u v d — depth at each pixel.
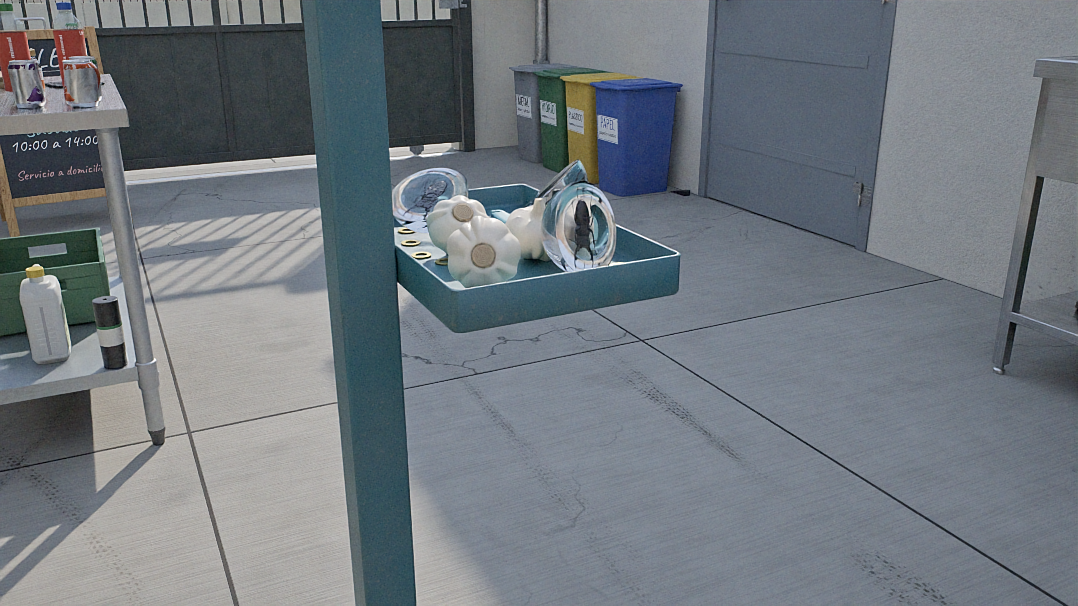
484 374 2.657
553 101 5.262
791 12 3.995
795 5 3.966
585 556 1.819
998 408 2.431
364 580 0.832
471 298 0.648
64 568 1.790
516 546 1.852
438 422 2.371
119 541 1.876
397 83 5.727
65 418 2.403
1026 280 3.164
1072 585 1.725
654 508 1.982
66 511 1.983
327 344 2.881
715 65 4.529
